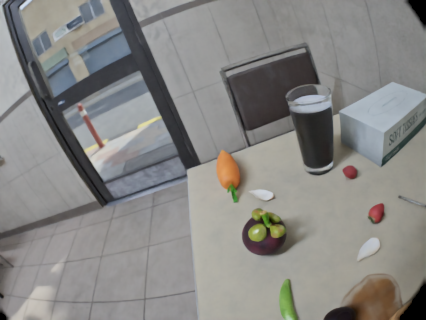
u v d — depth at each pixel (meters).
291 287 0.232
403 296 0.138
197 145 1.756
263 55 0.775
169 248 1.333
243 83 0.797
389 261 0.188
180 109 1.610
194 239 0.360
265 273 0.264
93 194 1.910
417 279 0.141
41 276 1.383
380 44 0.532
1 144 1.554
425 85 0.394
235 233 0.341
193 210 0.421
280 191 0.380
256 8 1.296
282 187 0.386
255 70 0.784
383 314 0.137
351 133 0.371
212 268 0.300
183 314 0.917
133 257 1.352
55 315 1.012
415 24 0.320
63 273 1.369
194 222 0.393
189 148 1.796
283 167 0.428
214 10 1.293
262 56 0.776
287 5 1.048
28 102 1.428
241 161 0.496
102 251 1.482
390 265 0.183
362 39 0.618
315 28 0.913
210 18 1.319
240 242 0.323
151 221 1.606
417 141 0.310
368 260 0.208
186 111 1.621
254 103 0.824
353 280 0.198
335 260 0.234
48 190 1.840
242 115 0.840
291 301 0.212
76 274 1.334
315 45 1.001
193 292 1.017
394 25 0.414
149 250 1.368
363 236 0.240
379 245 0.211
